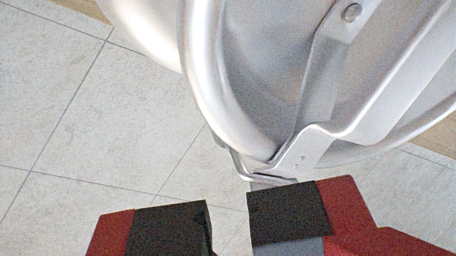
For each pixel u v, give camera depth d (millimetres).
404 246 65
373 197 2696
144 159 1944
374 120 252
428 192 2886
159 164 1987
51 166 1796
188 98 1868
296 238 71
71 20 1539
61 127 1726
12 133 1667
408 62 239
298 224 74
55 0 506
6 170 1733
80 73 1646
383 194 2718
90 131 1780
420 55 239
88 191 1922
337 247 68
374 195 2689
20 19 1479
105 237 78
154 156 1955
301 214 76
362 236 68
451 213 3126
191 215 80
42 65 1581
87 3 520
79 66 1631
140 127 1855
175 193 2107
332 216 74
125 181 1967
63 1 509
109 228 80
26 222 1887
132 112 1806
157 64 1739
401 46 237
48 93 1640
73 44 1583
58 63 1598
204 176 2120
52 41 1552
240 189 2251
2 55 1515
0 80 1554
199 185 2137
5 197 1791
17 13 1466
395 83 243
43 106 1658
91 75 1664
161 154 1964
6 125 1643
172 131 1923
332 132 255
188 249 73
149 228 79
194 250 72
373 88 243
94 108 1736
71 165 1827
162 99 1826
